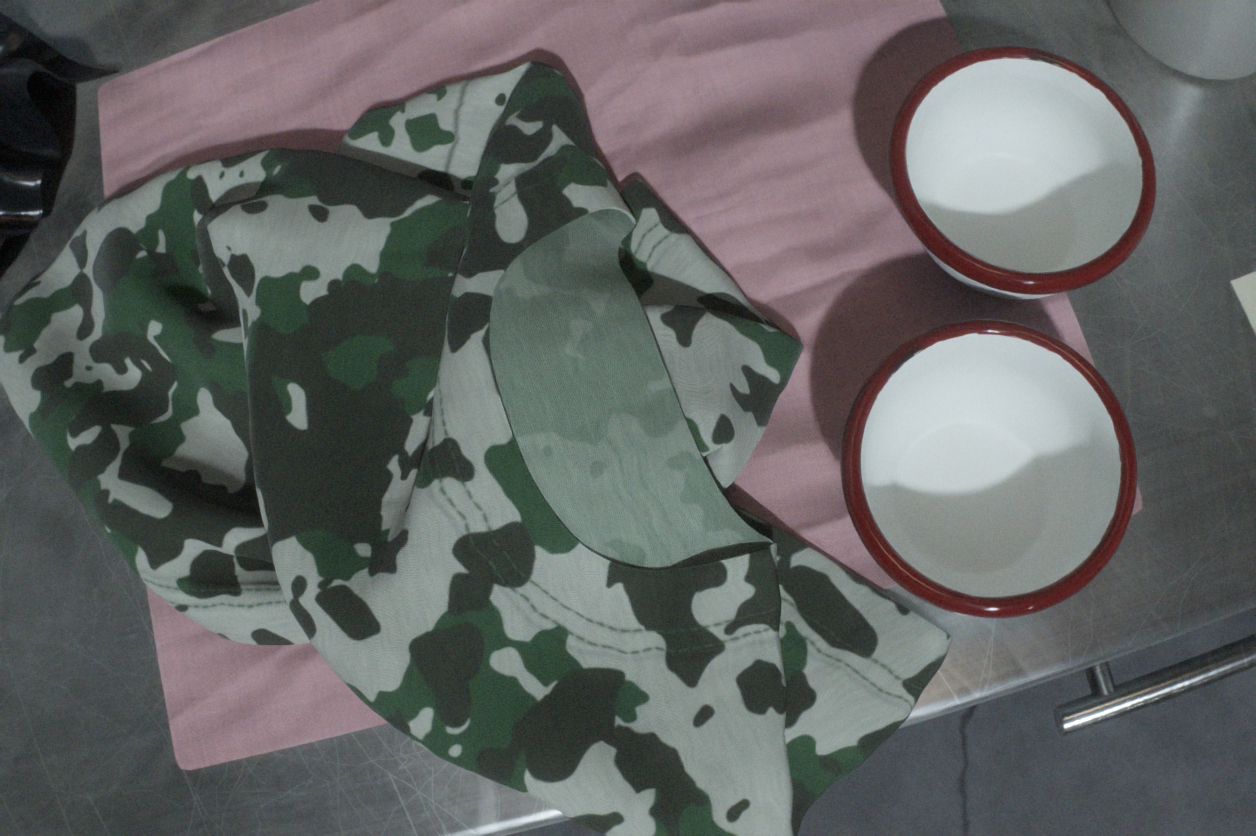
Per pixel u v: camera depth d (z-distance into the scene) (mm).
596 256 363
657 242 374
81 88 431
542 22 412
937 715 346
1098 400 313
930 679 336
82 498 362
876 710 333
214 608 350
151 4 439
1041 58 342
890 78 391
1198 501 342
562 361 338
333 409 351
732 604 338
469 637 329
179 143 416
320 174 371
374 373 359
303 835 343
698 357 344
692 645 339
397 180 374
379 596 331
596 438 338
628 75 402
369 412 356
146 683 362
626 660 342
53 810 353
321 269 356
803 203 381
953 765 1140
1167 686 415
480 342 338
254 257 353
